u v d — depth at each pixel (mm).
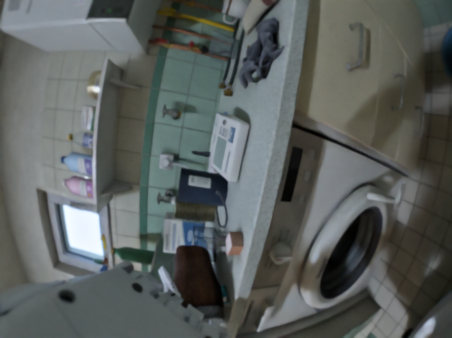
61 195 688
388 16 294
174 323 55
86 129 674
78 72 591
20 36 265
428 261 401
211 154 446
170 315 59
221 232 471
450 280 278
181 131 828
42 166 612
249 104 373
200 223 777
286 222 377
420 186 510
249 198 307
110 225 819
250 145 336
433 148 451
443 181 394
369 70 303
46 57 490
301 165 355
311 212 399
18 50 386
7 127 456
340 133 334
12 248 537
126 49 616
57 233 766
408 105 389
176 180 873
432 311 225
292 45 224
